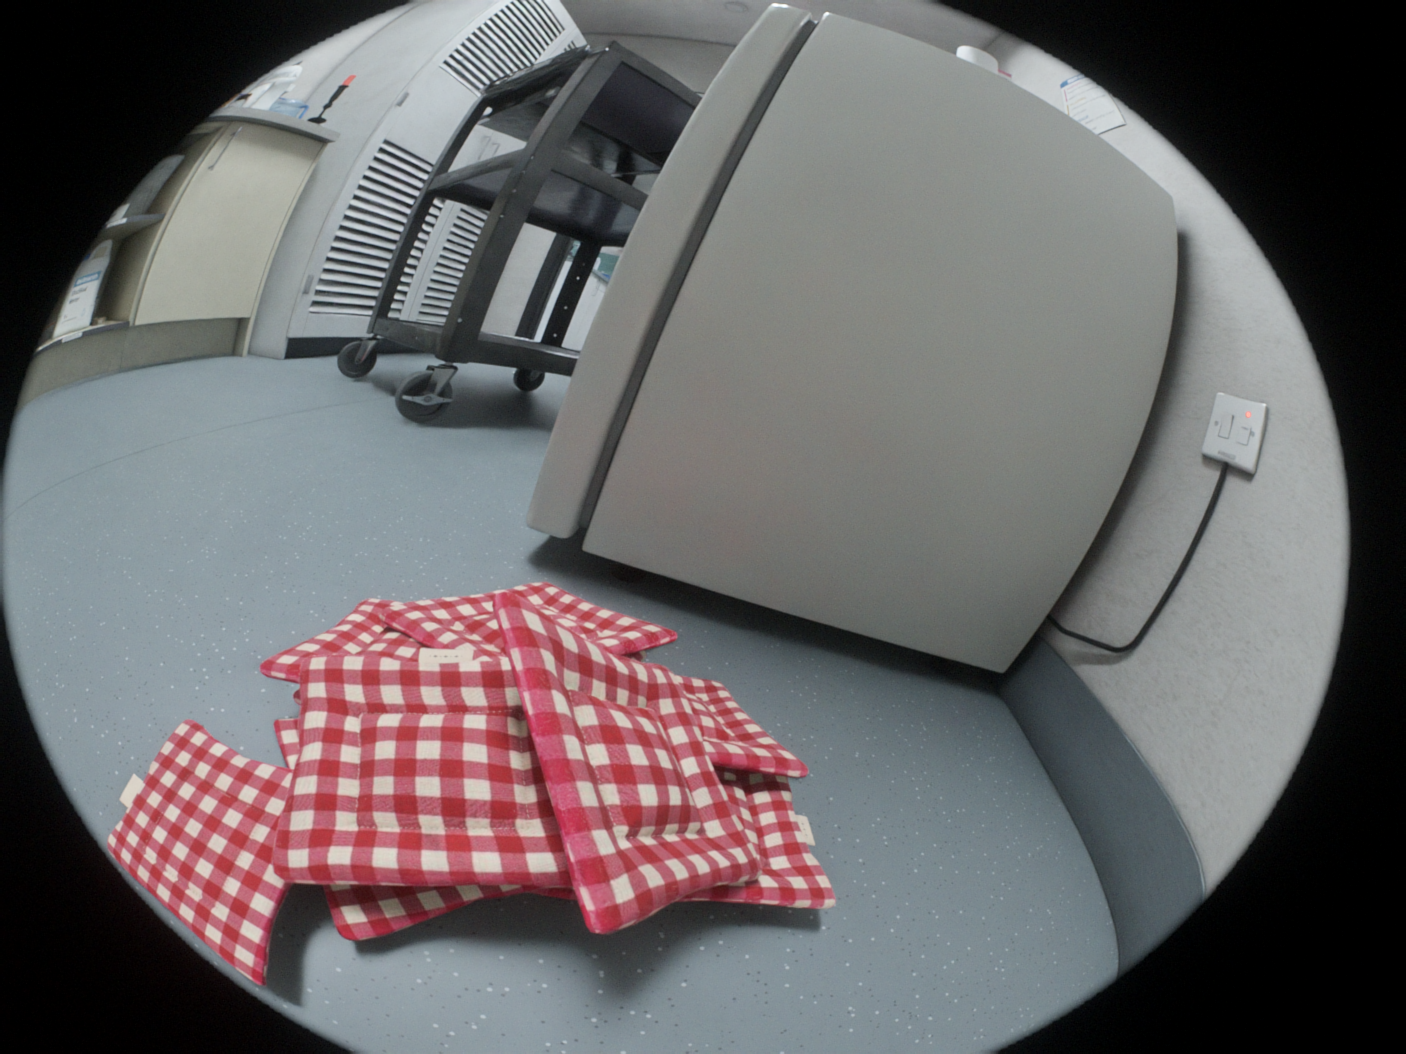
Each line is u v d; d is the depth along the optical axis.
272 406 0.729
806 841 0.238
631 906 0.111
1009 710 0.495
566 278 1.479
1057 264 0.323
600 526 0.485
